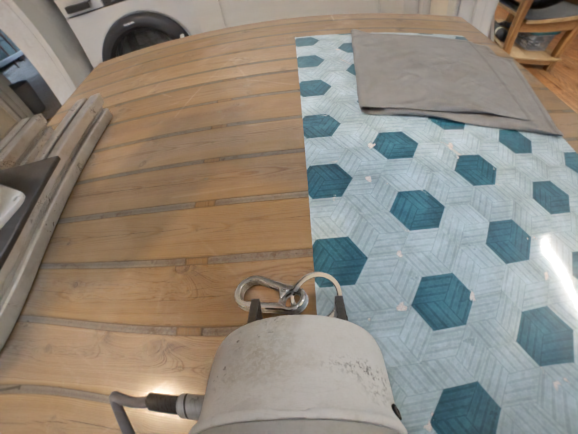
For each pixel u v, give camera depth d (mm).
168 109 327
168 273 199
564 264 162
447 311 160
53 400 149
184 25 1056
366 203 213
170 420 141
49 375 158
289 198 225
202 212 227
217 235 213
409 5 906
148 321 179
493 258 175
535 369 130
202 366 159
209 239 212
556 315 144
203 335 171
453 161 228
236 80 345
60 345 171
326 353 101
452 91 281
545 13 1381
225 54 401
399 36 377
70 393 151
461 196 207
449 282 171
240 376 96
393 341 156
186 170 258
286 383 89
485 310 156
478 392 130
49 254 222
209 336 170
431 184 217
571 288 152
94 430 137
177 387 153
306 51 372
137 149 289
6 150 274
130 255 211
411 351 151
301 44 388
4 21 818
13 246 178
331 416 68
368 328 162
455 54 335
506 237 182
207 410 89
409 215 203
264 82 332
